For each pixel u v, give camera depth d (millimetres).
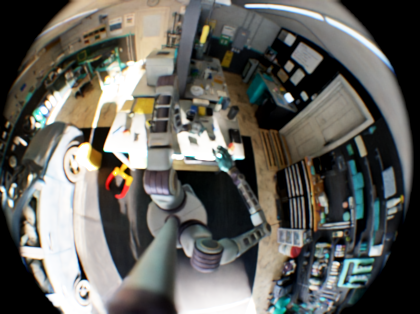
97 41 1423
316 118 1664
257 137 2631
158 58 995
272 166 2319
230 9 1375
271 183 2265
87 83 2073
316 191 1267
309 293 641
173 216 609
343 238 707
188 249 466
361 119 659
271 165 2320
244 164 2273
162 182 441
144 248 1366
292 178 1768
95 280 751
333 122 1275
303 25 521
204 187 1944
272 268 1562
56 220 606
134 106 1214
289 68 1947
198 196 1869
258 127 2740
